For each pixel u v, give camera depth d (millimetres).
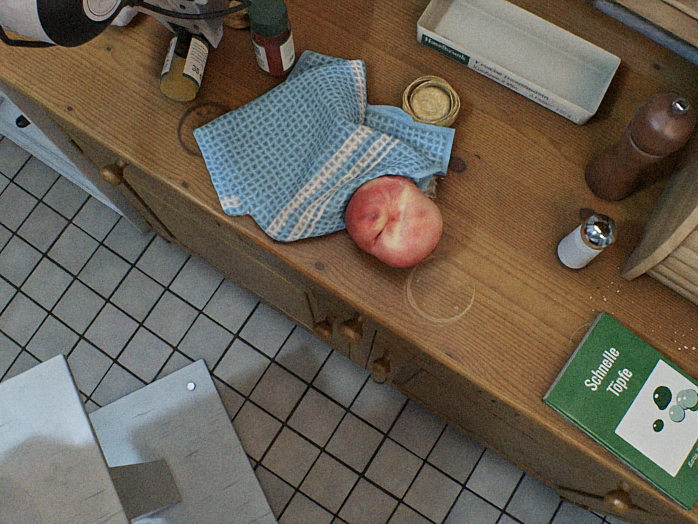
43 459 751
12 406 767
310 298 1010
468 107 703
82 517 734
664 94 543
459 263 657
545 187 679
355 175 632
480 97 706
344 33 727
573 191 678
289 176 661
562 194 677
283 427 1449
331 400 1465
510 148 690
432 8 717
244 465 1414
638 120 552
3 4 422
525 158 687
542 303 646
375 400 1464
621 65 719
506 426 939
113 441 1425
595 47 688
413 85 682
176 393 1454
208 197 675
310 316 1161
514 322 641
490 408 870
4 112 1522
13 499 713
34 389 773
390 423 1451
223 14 566
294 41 724
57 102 704
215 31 632
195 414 1442
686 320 642
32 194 1593
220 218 671
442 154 681
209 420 1439
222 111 701
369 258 658
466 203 674
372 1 738
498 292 649
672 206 608
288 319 1425
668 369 613
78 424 762
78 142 973
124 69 715
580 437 612
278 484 1415
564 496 1305
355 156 627
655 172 684
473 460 1430
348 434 1445
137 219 1480
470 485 1416
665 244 569
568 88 709
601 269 656
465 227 667
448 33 726
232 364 1484
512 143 692
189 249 1385
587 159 688
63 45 454
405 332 639
